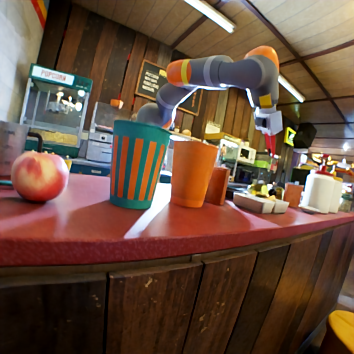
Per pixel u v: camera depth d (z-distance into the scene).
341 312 0.780
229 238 0.308
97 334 0.187
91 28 1.834
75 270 0.183
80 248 0.182
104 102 2.108
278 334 0.551
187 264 0.254
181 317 0.260
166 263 0.248
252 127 3.594
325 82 2.344
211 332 0.314
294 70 2.311
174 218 0.330
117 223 0.250
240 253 0.322
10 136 0.344
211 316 0.302
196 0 1.452
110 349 0.201
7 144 0.343
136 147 0.313
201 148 0.420
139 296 0.213
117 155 0.322
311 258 0.552
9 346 0.140
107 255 0.199
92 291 0.178
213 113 3.015
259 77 0.503
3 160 0.344
